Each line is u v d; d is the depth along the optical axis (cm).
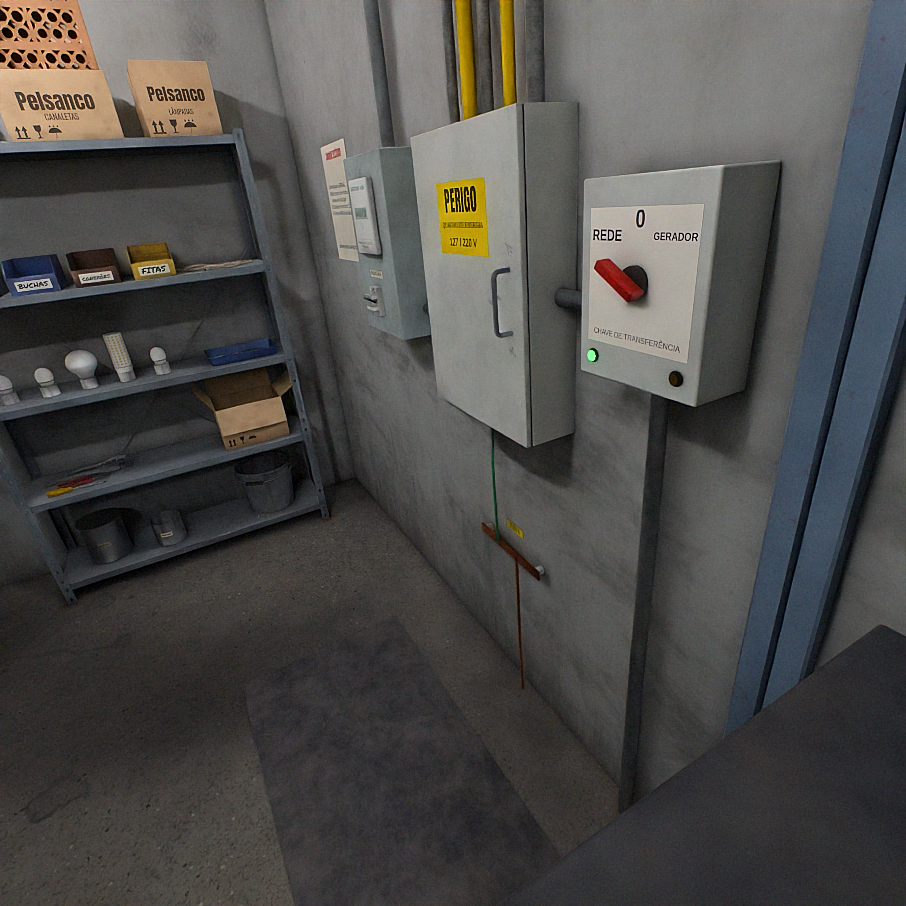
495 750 157.9
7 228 210.1
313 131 214.7
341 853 136.0
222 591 236.0
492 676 182.1
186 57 218.2
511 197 93.1
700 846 28.1
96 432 249.4
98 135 189.6
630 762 126.7
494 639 195.9
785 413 74.0
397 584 230.0
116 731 175.2
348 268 224.3
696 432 88.4
